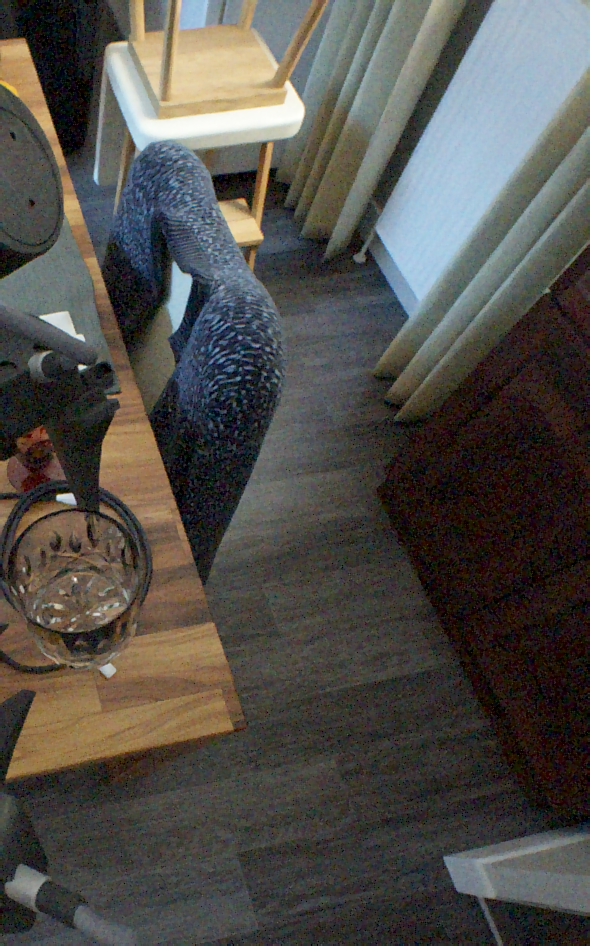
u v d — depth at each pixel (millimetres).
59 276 811
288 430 1647
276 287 1867
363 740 1311
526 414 1059
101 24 2474
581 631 1033
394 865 1212
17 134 220
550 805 1203
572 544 1018
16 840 191
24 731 569
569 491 1007
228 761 1292
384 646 1398
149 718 574
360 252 1901
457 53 1501
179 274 823
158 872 1205
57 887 178
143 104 1374
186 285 807
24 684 587
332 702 1345
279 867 1209
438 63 1561
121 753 562
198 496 854
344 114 1652
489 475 1164
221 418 726
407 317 1818
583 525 992
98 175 1805
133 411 722
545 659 1116
